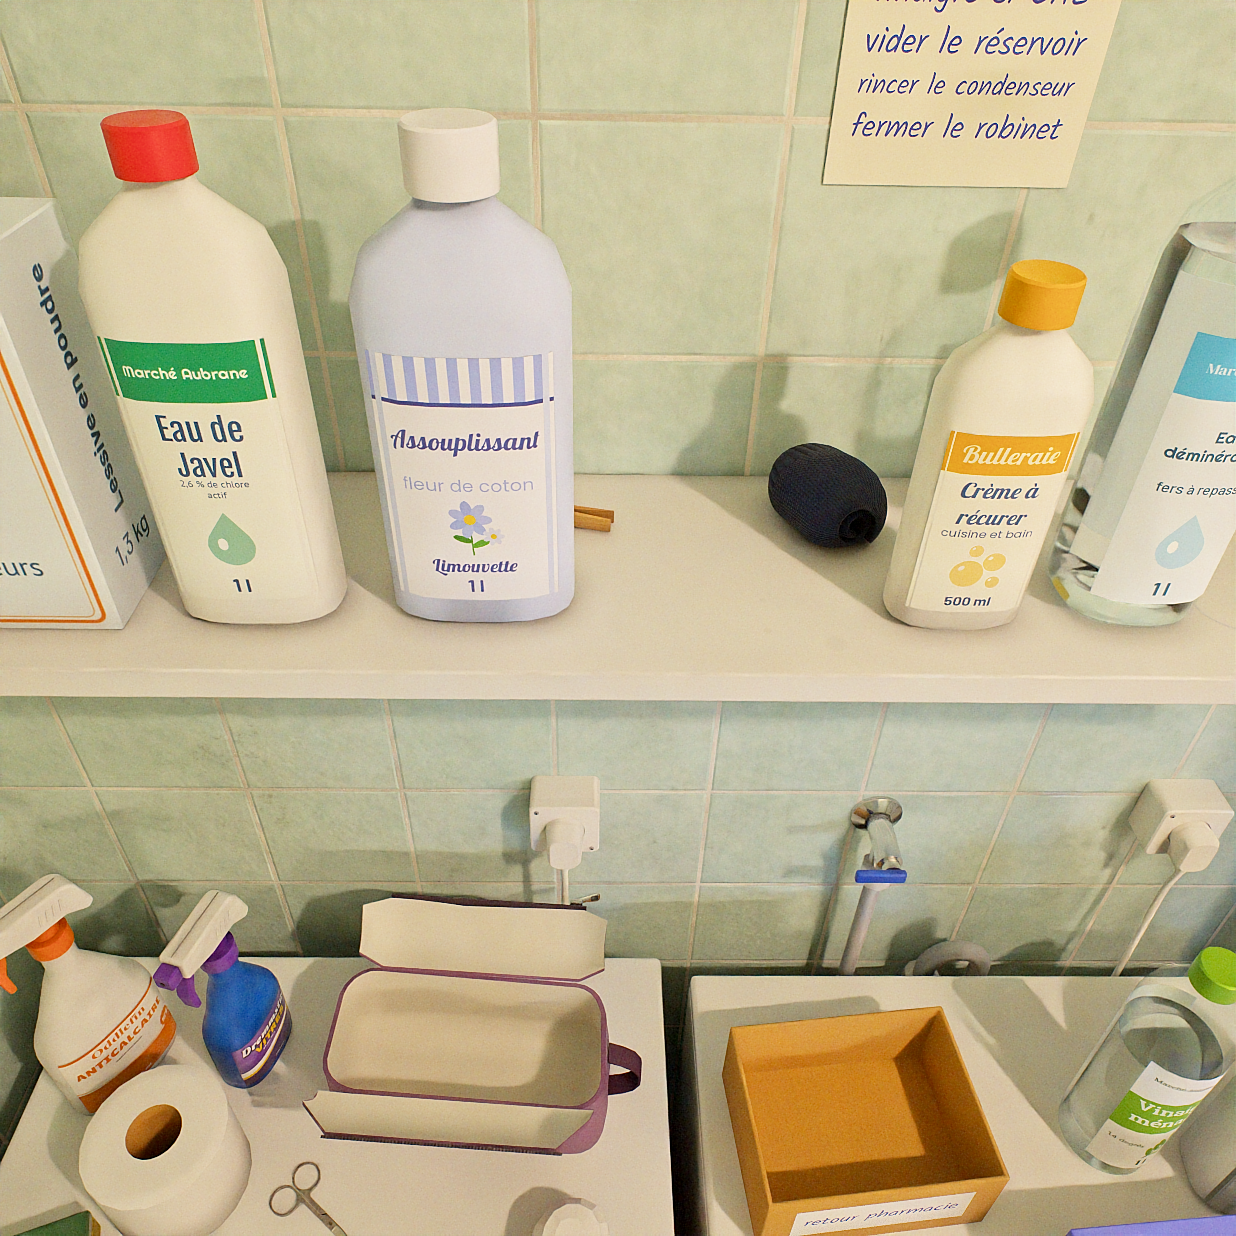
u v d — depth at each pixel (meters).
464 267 0.449
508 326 0.463
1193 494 0.522
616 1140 0.889
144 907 1.066
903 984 1.014
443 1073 0.928
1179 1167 0.879
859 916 1.008
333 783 0.940
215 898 0.824
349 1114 0.801
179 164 0.431
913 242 0.619
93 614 0.565
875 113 0.570
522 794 0.952
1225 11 0.541
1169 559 0.549
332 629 0.577
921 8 0.537
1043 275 0.463
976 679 0.556
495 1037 0.952
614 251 0.621
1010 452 0.504
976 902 1.071
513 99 0.566
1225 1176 0.823
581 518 0.657
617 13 0.539
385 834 0.989
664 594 0.609
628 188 0.597
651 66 0.556
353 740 0.903
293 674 0.550
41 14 0.537
